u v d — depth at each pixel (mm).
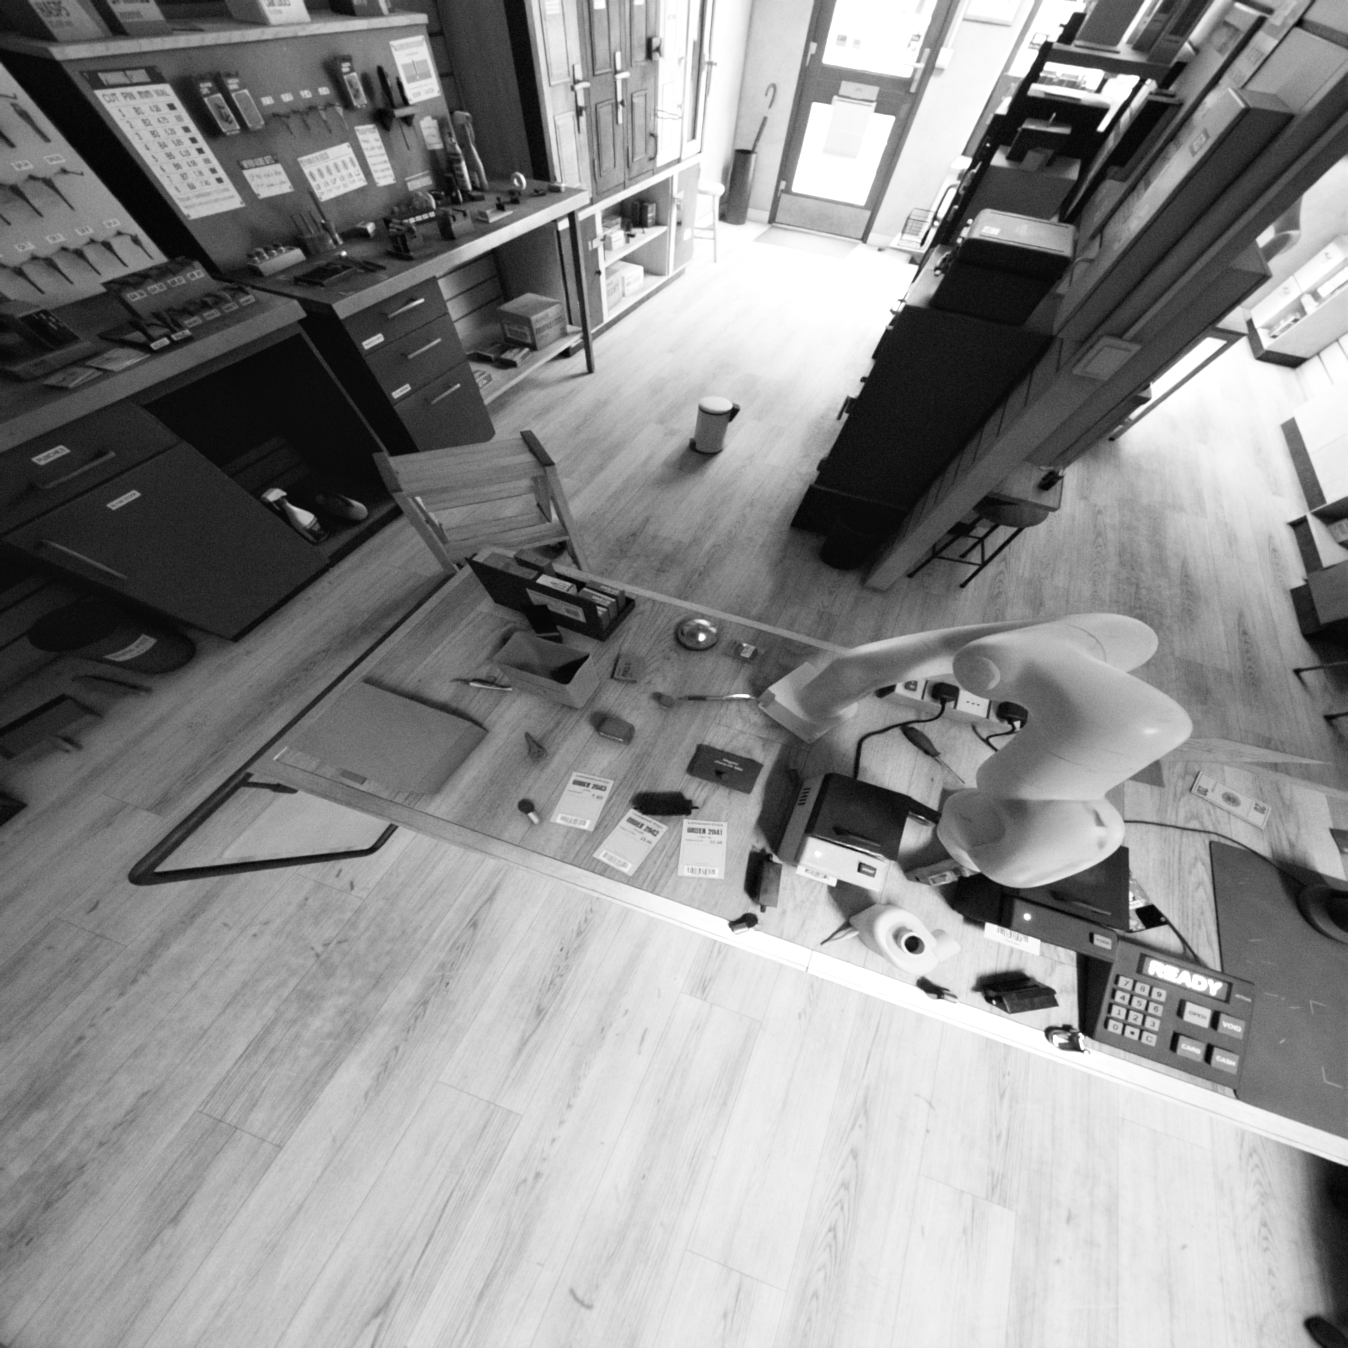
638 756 741
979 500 1429
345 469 1968
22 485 991
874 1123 1121
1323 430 2661
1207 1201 1092
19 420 936
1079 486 2503
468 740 690
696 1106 1113
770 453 2458
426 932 1255
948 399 1432
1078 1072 1200
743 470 2368
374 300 1419
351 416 1611
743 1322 949
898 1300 979
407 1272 952
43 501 1030
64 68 991
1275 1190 1110
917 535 1641
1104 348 963
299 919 1249
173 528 1266
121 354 1060
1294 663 1967
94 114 1059
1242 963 646
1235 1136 1156
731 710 794
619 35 1955
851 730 791
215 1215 972
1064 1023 598
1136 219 889
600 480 2250
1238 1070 568
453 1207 1002
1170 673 1892
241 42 1185
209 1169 1005
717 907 638
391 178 1624
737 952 1282
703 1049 1169
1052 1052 581
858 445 1678
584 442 2393
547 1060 1137
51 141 997
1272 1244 1063
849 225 4056
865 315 3391
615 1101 1108
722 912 635
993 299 1182
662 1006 1208
